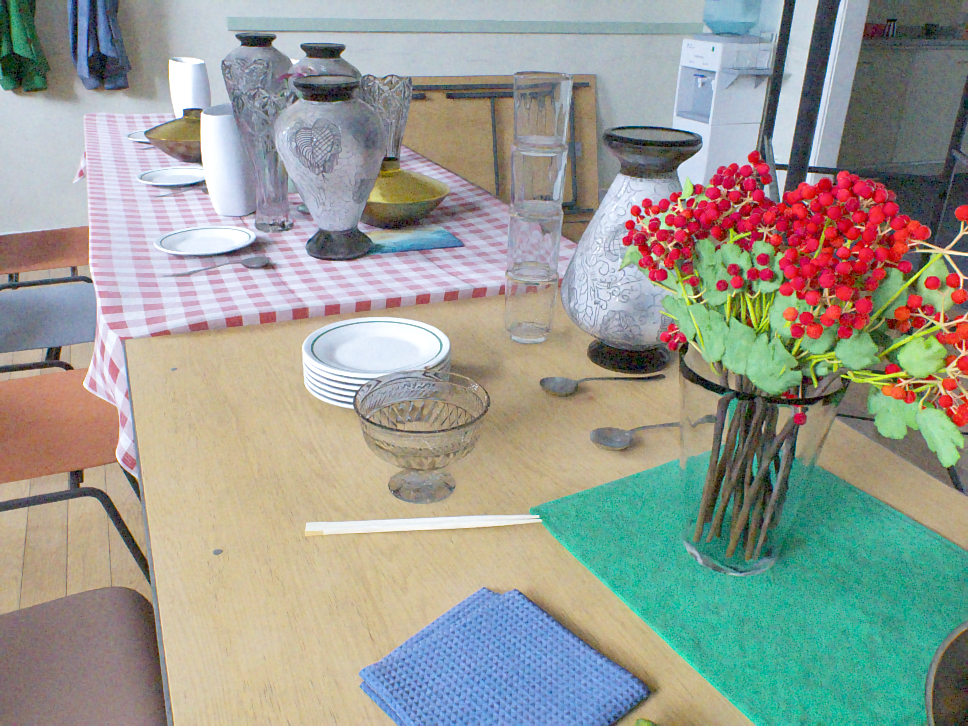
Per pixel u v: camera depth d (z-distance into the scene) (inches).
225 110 67.31
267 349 43.44
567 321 48.32
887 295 22.76
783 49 88.87
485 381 40.80
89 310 77.10
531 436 36.04
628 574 27.59
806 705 22.78
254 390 39.16
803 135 48.48
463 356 43.41
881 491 32.95
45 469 52.78
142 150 88.49
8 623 40.40
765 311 24.50
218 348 43.36
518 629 24.84
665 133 39.77
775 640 25.01
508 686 22.83
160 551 28.17
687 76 167.14
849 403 103.68
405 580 27.22
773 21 160.39
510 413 37.89
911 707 22.83
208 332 45.22
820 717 22.42
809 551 29.01
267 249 58.74
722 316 25.43
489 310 49.52
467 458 34.23
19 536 74.55
